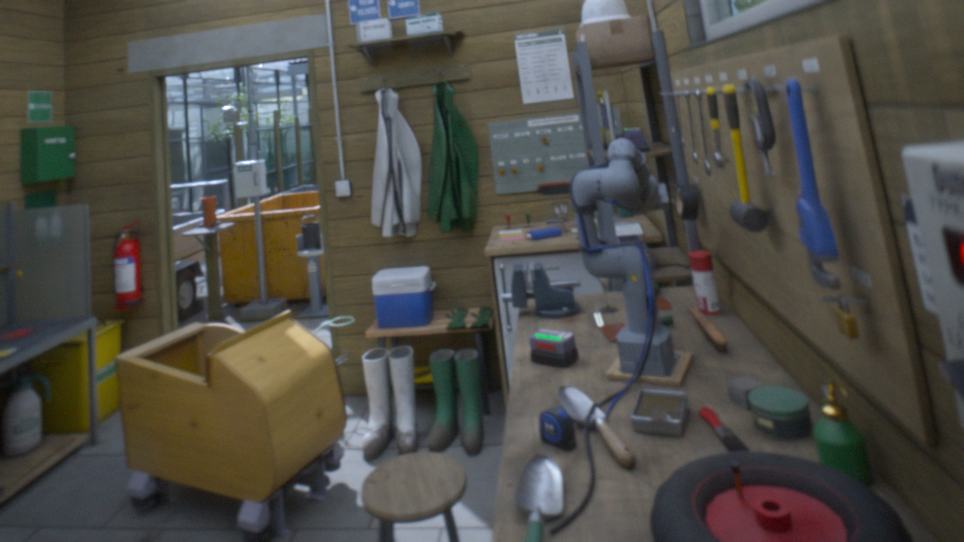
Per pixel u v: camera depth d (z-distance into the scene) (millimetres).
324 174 3926
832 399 1065
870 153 921
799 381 1388
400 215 3690
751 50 1408
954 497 822
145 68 4260
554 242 3077
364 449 2958
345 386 3703
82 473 3117
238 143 8949
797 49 1110
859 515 847
